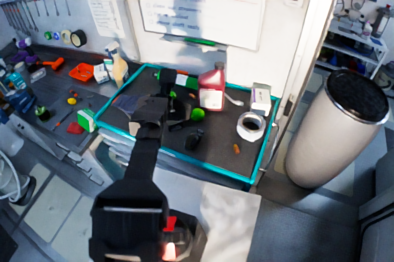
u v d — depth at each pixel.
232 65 0.959
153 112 0.440
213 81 0.816
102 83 1.256
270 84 0.943
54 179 1.851
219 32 0.845
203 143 0.852
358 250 1.293
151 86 1.076
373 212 1.280
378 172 1.592
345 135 1.055
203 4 0.772
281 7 0.657
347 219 1.479
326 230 1.455
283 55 0.802
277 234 1.487
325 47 2.572
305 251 1.380
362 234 1.330
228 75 1.015
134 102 0.981
